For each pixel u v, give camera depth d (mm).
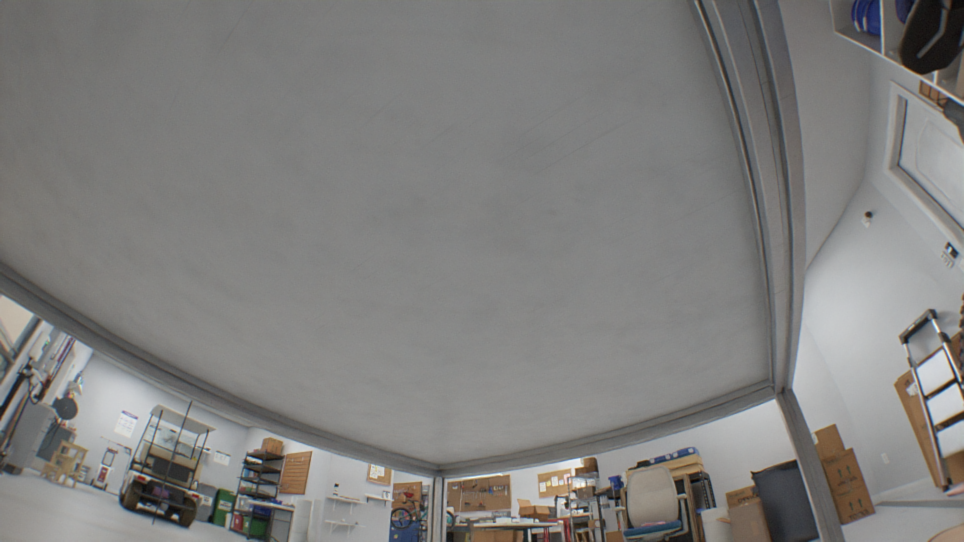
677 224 397
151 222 360
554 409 822
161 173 310
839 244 3111
